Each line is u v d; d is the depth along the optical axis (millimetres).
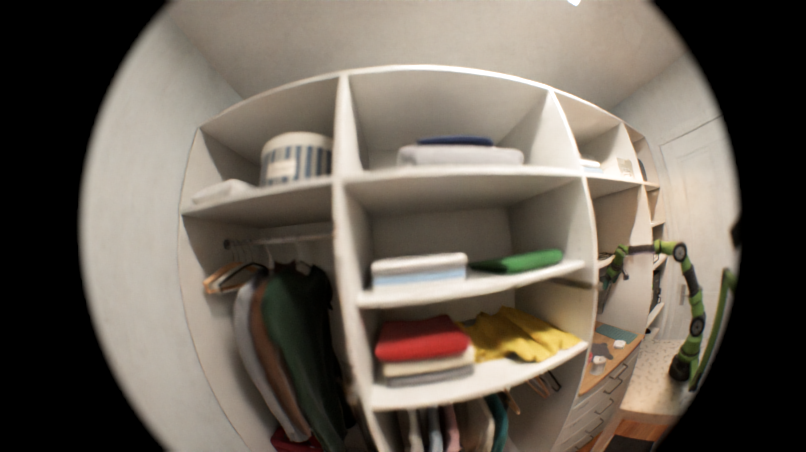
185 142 392
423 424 855
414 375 467
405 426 847
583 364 420
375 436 359
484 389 401
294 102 540
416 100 648
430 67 492
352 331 399
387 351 461
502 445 409
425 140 586
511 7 386
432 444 413
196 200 450
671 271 466
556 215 644
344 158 478
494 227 1017
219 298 555
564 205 594
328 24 469
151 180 249
